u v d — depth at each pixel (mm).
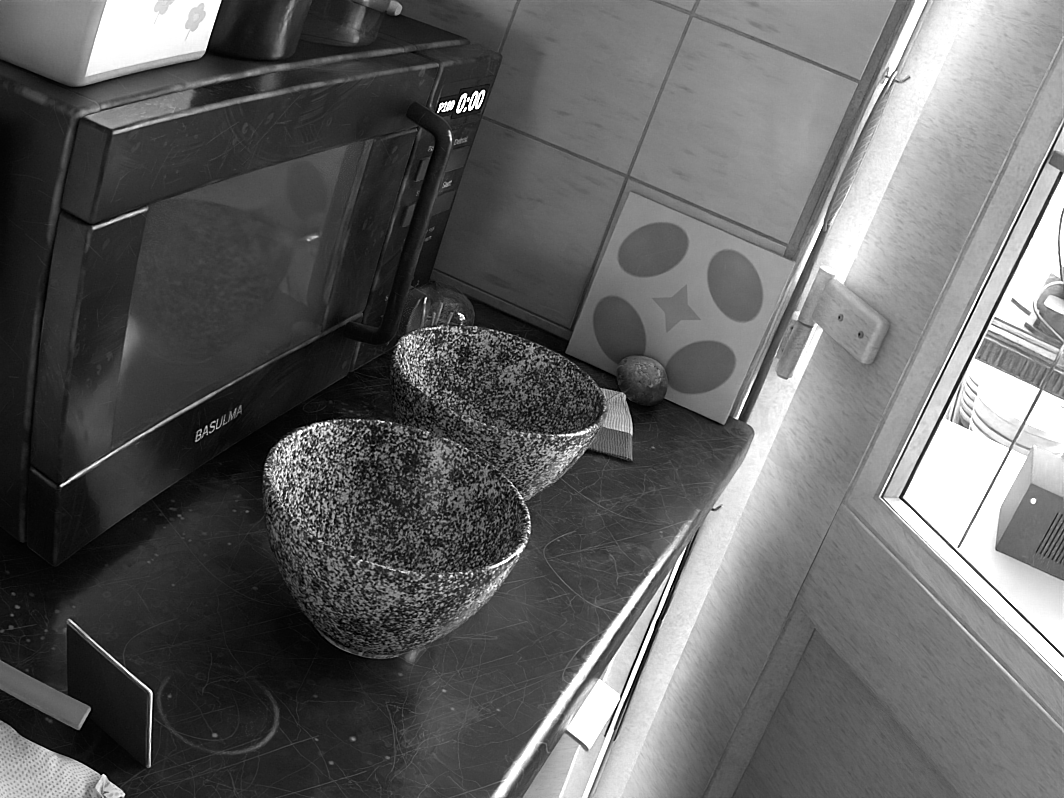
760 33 976
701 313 1056
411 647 618
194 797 487
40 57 453
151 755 493
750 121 1006
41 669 493
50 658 503
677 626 1312
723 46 985
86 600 552
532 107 1026
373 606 571
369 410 853
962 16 1038
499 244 1078
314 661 606
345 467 665
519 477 755
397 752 578
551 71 1012
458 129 841
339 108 653
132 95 484
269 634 607
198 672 556
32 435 509
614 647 766
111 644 537
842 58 975
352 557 554
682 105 1008
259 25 588
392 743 582
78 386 504
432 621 595
